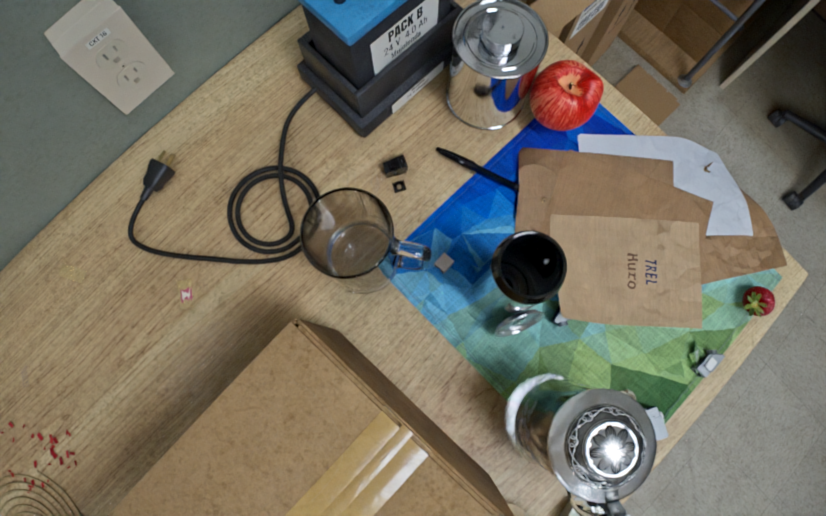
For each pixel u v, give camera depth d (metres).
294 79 0.621
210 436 0.347
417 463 0.344
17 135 0.465
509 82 0.501
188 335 0.558
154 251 0.571
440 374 0.550
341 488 0.340
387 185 0.593
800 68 1.632
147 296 0.567
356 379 0.360
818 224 1.516
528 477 0.528
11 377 0.547
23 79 0.425
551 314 0.562
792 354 1.434
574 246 0.572
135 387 0.546
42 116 0.474
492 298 0.462
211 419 0.350
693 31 1.492
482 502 0.343
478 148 0.603
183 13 0.518
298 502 0.338
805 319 1.455
